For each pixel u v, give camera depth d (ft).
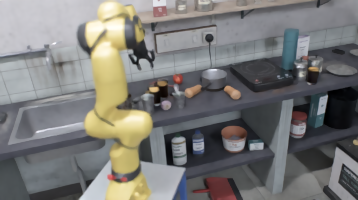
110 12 3.623
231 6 6.247
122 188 3.991
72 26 6.055
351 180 6.459
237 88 6.288
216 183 7.805
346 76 6.459
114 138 3.765
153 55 5.337
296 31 6.453
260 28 7.248
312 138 7.266
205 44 6.855
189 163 6.758
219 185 7.741
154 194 4.275
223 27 6.971
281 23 7.348
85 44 3.439
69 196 7.750
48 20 5.887
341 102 7.191
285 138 6.647
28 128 6.068
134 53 5.363
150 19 5.716
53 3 5.784
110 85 3.415
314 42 7.813
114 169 4.035
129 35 3.438
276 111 6.456
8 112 6.002
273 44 7.495
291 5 7.214
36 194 7.503
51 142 5.013
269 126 6.863
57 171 7.388
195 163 6.745
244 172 8.114
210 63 7.235
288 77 6.104
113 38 3.440
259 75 6.271
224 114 8.054
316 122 7.541
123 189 3.986
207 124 8.041
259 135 7.416
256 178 7.893
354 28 7.976
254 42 7.322
